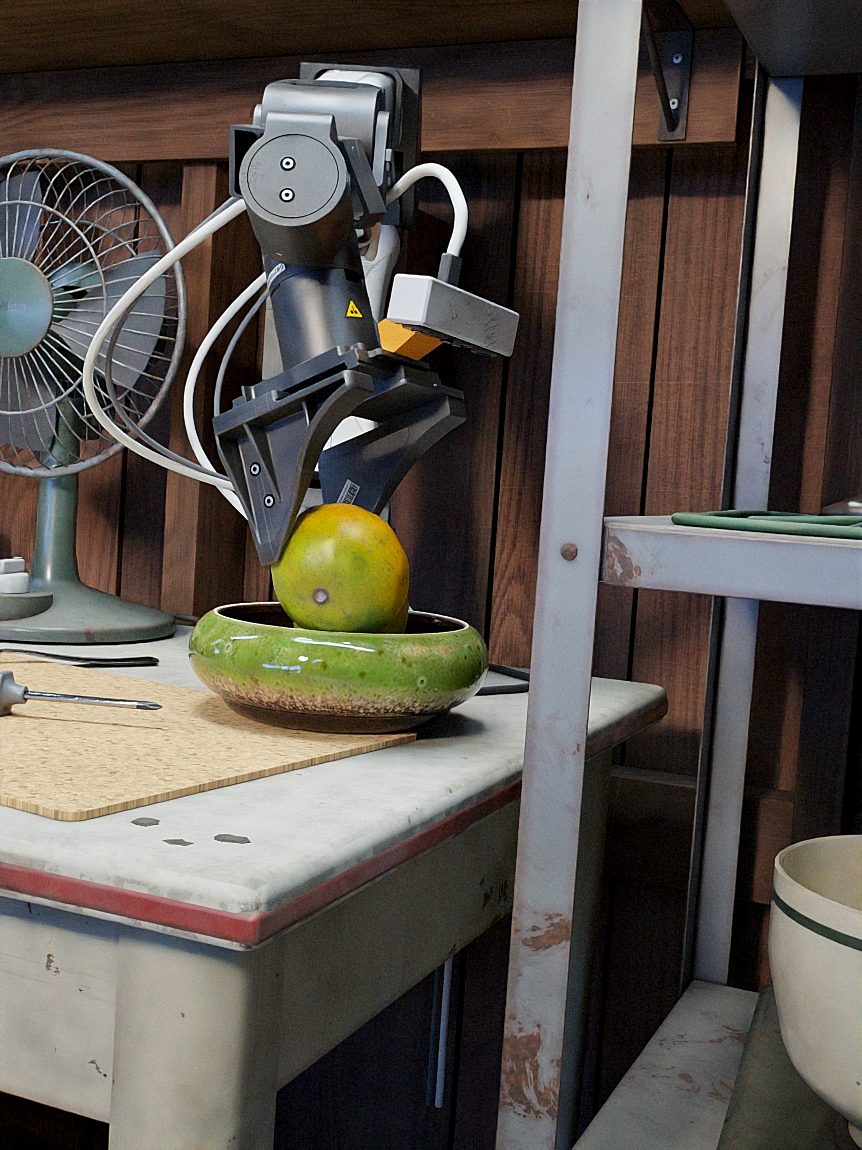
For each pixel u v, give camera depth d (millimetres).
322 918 680
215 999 567
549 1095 694
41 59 1294
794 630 1176
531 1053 697
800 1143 773
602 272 665
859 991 693
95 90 1307
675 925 1228
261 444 764
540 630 686
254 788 666
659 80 1039
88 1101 615
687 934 1099
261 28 1156
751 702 1193
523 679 1075
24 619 1098
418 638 781
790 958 737
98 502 1458
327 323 774
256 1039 596
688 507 1208
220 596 1353
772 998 991
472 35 1137
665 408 1212
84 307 1129
